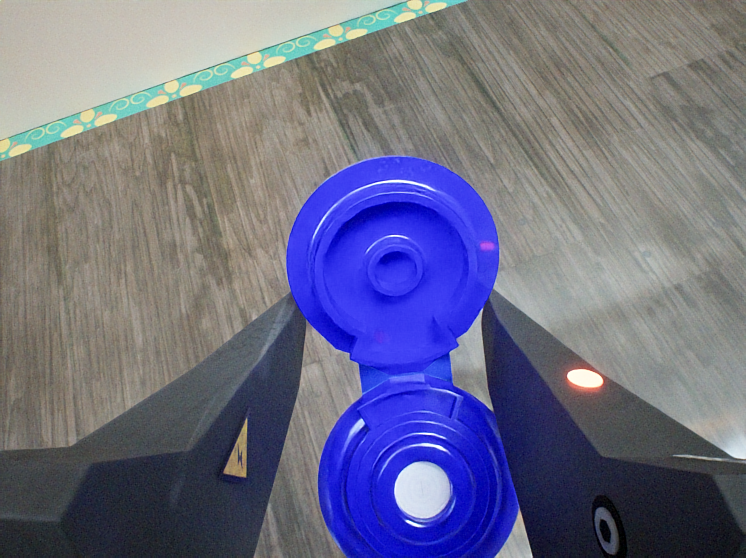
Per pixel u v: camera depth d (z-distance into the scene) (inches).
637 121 13.72
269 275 12.76
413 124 14.47
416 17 16.49
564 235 12.41
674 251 11.92
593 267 11.95
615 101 14.10
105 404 11.69
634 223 12.35
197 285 12.85
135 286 13.02
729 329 10.97
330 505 4.64
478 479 4.47
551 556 3.53
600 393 3.30
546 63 15.00
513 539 9.64
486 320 4.76
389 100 14.98
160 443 2.95
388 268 4.45
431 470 4.50
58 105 15.75
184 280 12.95
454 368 11.23
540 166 13.38
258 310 12.36
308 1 15.84
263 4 15.45
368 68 15.66
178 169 14.63
